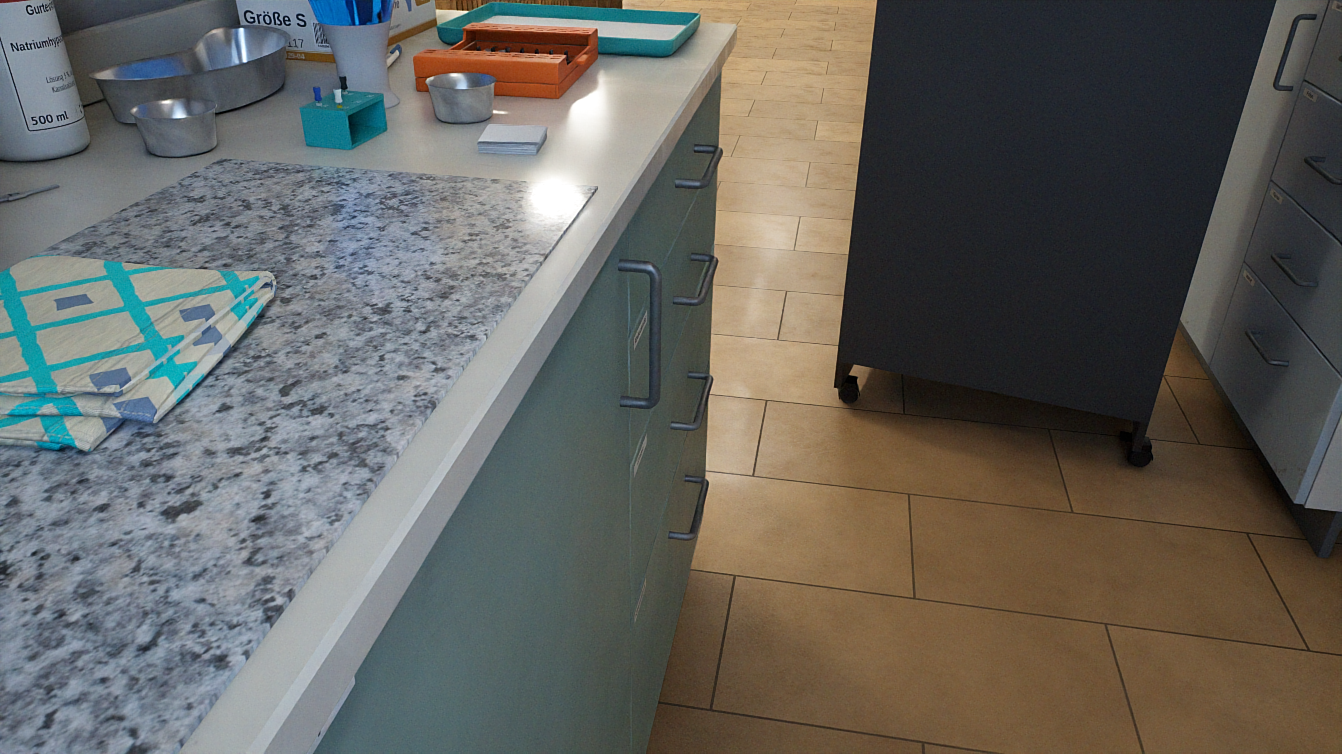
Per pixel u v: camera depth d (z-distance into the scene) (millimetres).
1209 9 1587
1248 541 1812
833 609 1639
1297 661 1556
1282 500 1924
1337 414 1646
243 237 631
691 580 1695
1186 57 1628
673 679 1501
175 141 770
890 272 1991
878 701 1470
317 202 689
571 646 772
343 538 376
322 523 379
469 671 530
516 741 639
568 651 763
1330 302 1681
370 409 452
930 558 1756
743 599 1656
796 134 4095
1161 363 1863
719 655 1545
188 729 294
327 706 332
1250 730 1437
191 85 854
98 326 480
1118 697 1485
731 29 1285
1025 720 1444
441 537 469
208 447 423
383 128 851
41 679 311
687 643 1566
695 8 6724
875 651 1558
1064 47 1690
